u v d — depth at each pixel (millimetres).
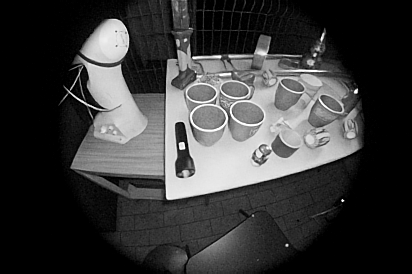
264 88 493
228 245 420
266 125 381
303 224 819
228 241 428
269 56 645
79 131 591
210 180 281
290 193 956
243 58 635
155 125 539
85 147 460
